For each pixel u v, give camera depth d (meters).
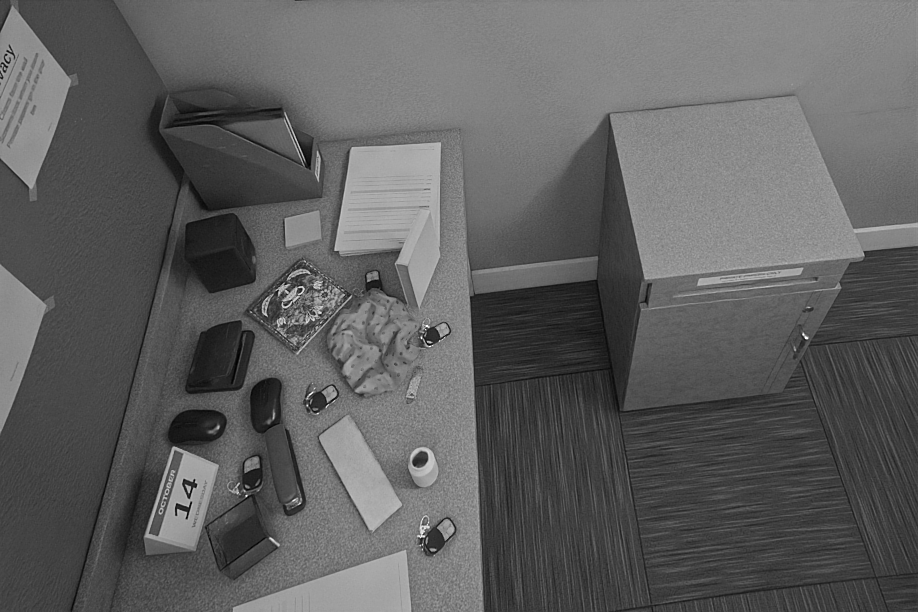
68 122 1.381
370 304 1.677
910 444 2.413
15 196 1.225
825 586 2.188
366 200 1.855
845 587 2.188
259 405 1.550
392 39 1.755
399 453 1.525
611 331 2.476
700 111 2.057
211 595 1.394
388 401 1.586
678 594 2.170
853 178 2.460
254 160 1.746
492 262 2.580
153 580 1.410
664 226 1.837
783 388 2.419
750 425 2.437
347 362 1.603
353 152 1.943
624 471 2.353
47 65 1.331
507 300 2.687
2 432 1.167
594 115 2.057
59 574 1.287
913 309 2.680
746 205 1.875
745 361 2.216
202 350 1.611
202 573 1.414
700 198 1.886
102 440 1.419
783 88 2.071
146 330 1.591
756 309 1.961
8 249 1.200
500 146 2.108
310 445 1.537
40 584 1.241
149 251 1.634
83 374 1.371
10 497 1.179
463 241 1.811
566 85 1.951
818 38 1.937
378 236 1.794
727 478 2.344
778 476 2.350
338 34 1.723
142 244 1.607
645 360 2.124
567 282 2.724
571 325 2.631
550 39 1.819
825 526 2.274
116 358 1.479
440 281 1.748
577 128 2.091
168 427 1.562
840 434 2.426
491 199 2.297
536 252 2.568
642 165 1.947
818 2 1.840
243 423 1.564
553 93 1.968
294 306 1.700
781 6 1.834
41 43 1.322
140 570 1.420
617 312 2.289
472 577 1.402
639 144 1.988
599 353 2.572
